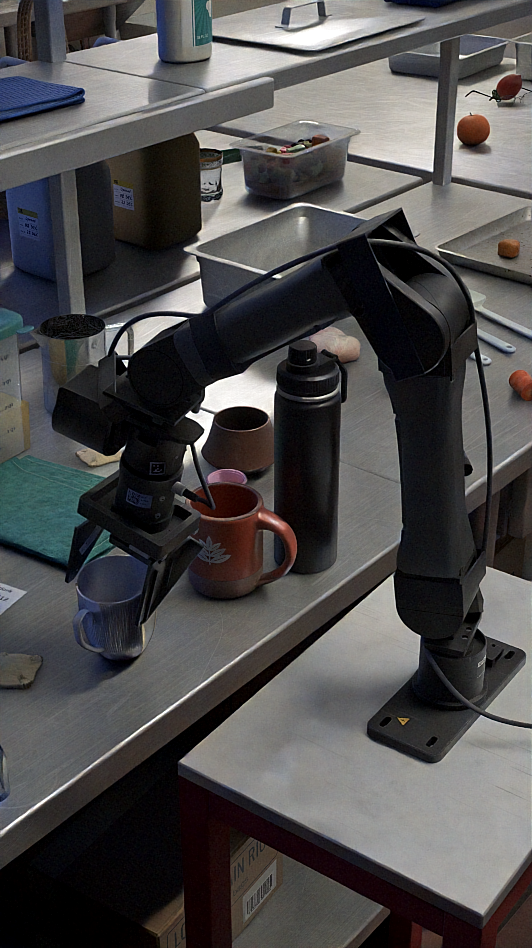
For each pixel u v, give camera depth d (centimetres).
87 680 134.4
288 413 141.7
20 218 228.3
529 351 205.0
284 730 122.1
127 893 176.6
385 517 162.0
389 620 137.1
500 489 175.3
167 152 236.8
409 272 112.6
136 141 163.1
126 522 127.5
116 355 127.5
